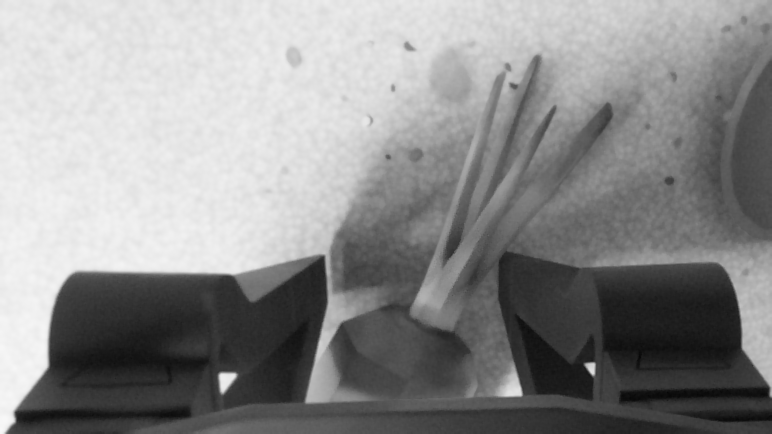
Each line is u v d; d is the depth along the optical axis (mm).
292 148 196
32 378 199
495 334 222
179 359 128
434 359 190
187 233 196
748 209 214
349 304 210
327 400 191
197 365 128
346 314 211
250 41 187
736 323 139
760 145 218
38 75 179
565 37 202
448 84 199
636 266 142
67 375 124
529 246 216
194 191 194
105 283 130
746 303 236
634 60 207
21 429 113
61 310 127
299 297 179
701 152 219
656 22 206
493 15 197
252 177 196
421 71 197
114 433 113
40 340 196
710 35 210
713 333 138
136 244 195
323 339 212
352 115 196
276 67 189
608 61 206
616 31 204
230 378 209
